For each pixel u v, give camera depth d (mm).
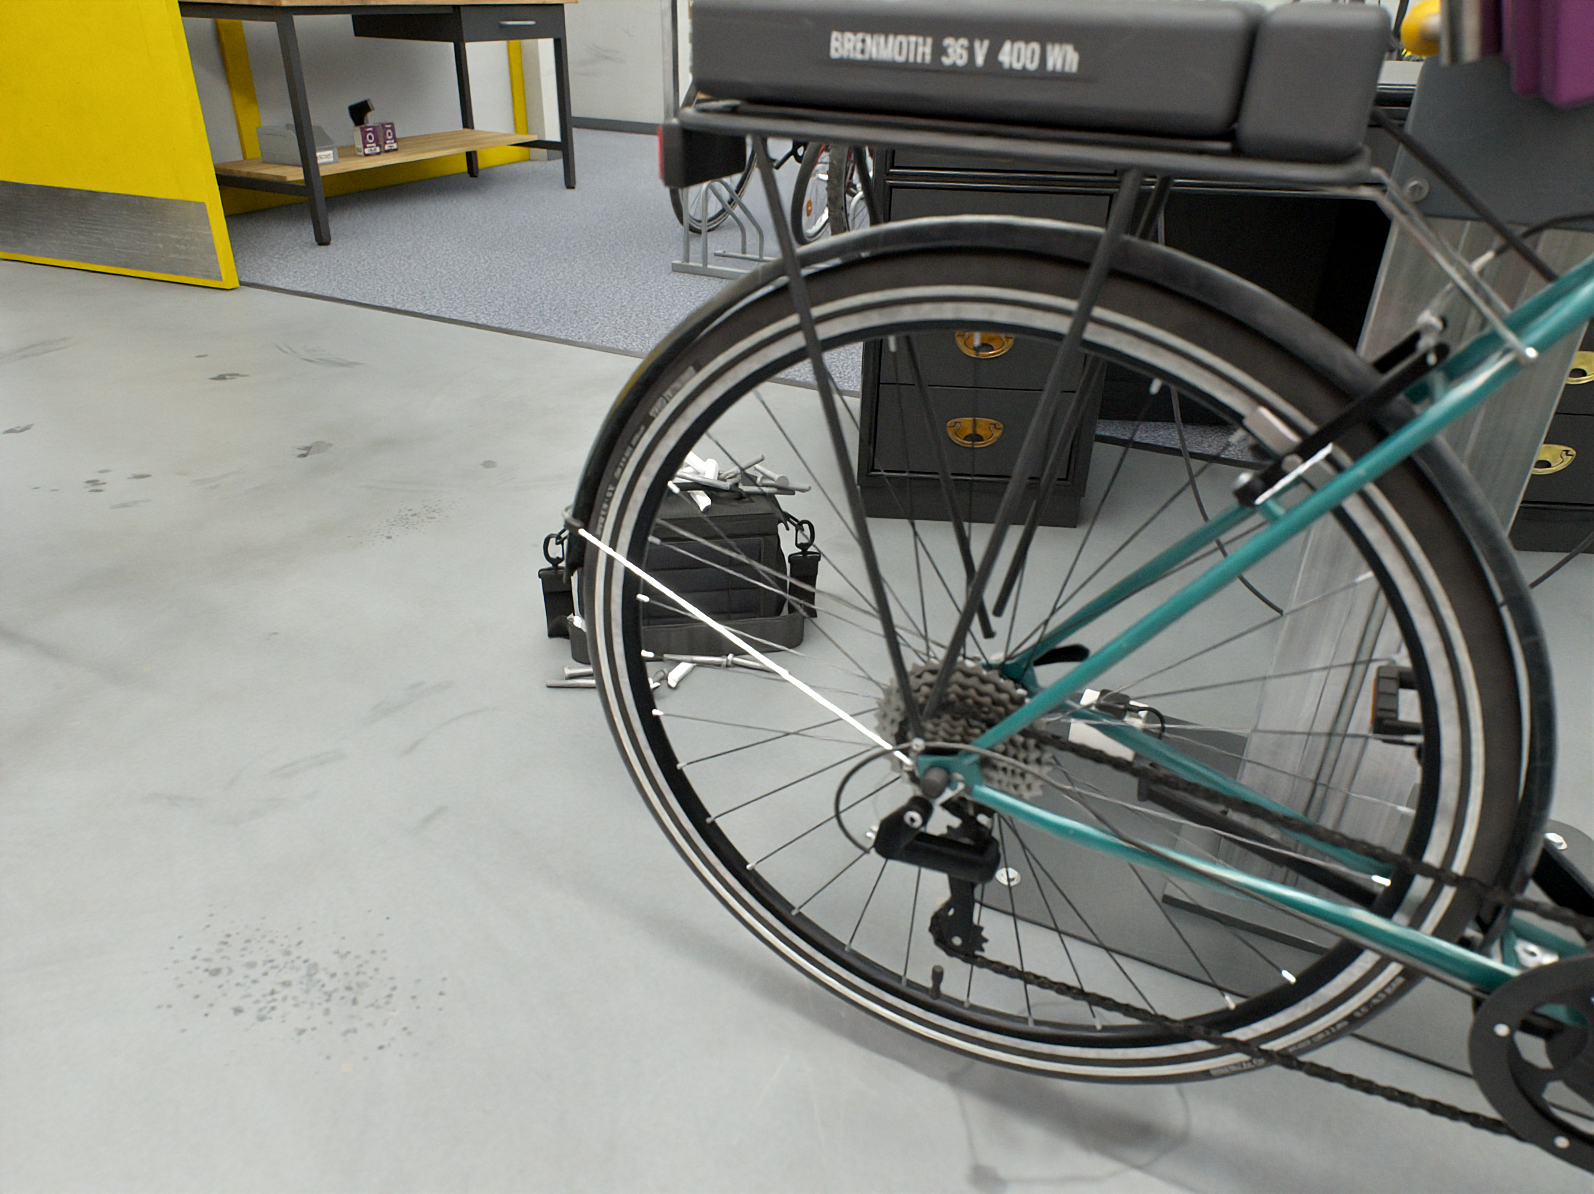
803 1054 1034
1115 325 649
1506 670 637
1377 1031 1066
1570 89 498
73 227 3473
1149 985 1115
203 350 2859
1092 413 1935
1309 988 791
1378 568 646
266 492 2101
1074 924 1177
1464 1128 983
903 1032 995
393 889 1205
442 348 2925
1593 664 1677
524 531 1983
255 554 1880
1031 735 759
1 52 3262
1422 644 652
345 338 2982
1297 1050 809
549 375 2752
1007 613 1768
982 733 781
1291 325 606
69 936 1136
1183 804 869
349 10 3825
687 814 1006
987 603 1795
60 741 1418
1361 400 588
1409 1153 961
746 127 637
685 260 3731
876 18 595
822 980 1010
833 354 2966
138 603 1727
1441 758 676
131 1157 928
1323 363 600
